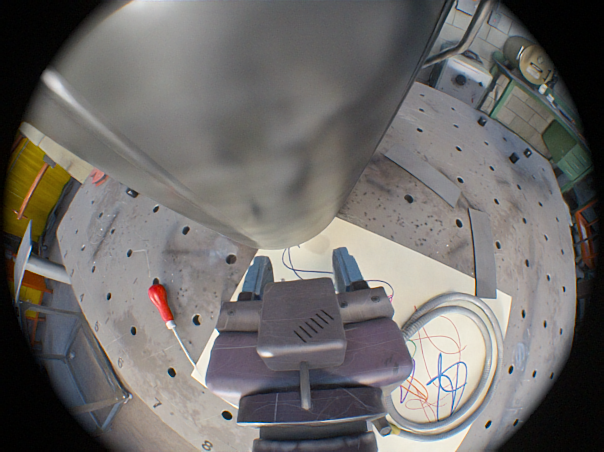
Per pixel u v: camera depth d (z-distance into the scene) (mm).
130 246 272
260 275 131
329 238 255
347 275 122
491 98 1289
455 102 400
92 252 273
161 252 263
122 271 252
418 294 214
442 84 1205
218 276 243
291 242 223
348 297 98
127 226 291
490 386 132
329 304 70
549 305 155
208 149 54
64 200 1695
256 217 122
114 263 259
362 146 95
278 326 64
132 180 65
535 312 161
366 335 75
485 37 783
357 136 81
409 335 175
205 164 61
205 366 191
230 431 150
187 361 194
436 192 270
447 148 316
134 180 65
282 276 238
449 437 108
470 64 880
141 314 221
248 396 55
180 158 55
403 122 350
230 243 262
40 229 1148
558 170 1070
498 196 263
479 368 153
